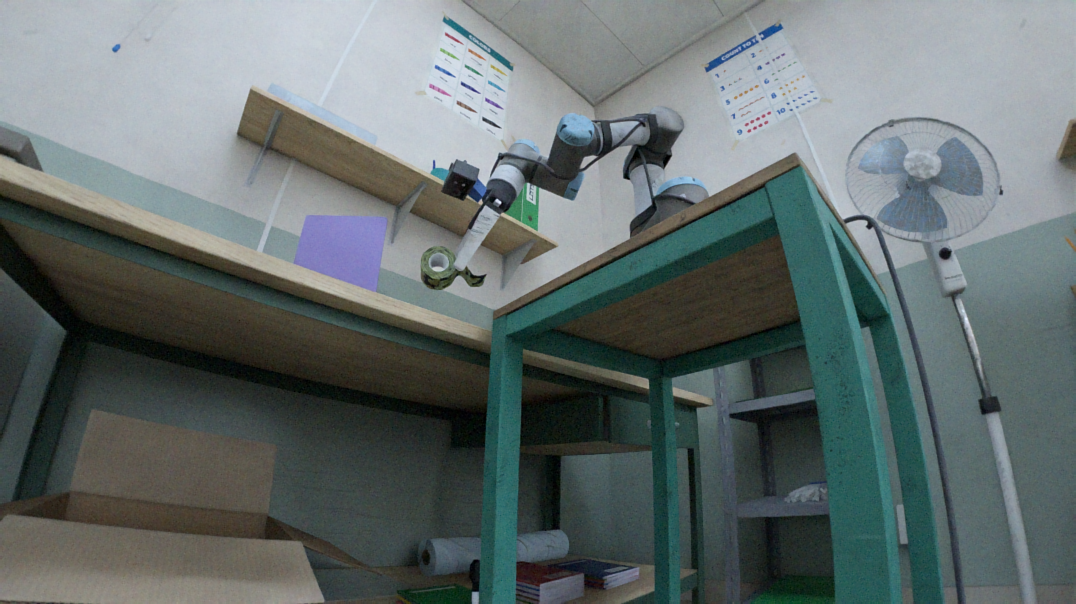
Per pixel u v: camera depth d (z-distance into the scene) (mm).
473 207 1435
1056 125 876
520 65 2293
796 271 289
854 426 227
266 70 1158
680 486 1587
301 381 989
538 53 2426
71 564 261
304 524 926
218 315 581
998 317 936
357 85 1423
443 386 981
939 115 1182
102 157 763
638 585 901
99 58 775
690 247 382
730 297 549
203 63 1000
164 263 388
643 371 791
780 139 1694
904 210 952
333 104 1327
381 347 701
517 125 2088
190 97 959
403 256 1394
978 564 792
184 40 962
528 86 2283
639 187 807
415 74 1659
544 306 548
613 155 2512
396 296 1334
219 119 1017
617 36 2313
